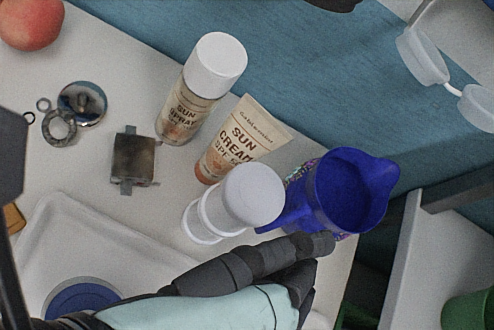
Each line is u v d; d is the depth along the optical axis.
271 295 0.194
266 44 0.451
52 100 0.437
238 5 0.414
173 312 0.165
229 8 0.422
